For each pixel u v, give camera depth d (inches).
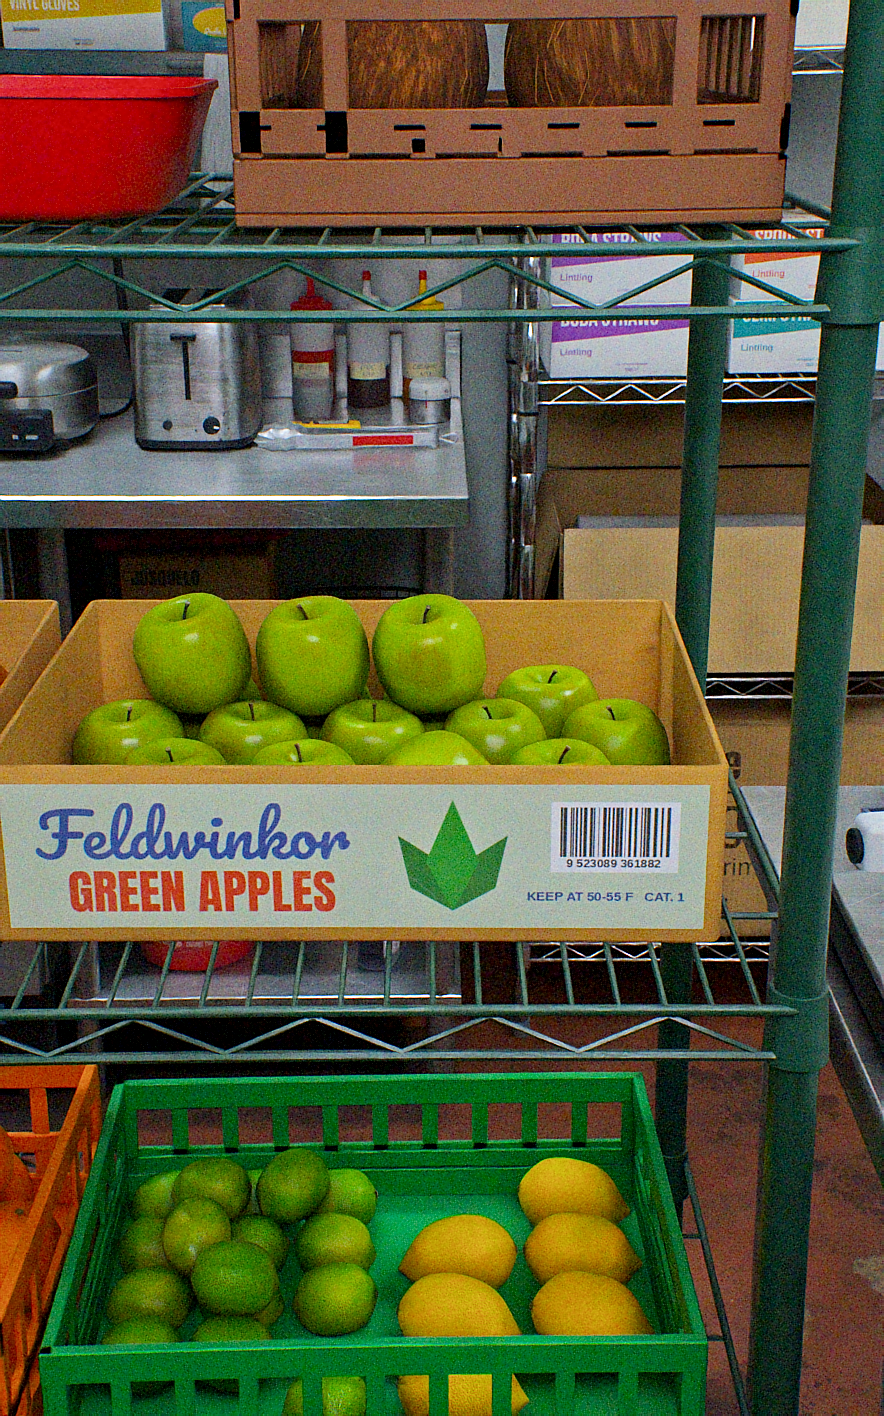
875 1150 40.46
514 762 42.36
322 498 88.26
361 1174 53.52
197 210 39.72
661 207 34.07
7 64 99.13
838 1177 95.75
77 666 46.90
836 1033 44.08
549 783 37.84
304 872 38.64
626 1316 47.78
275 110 33.50
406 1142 54.88
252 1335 47.21
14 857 38.62
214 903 38.93
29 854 38.59
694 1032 109.42
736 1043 37.05
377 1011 36.61
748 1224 91.97
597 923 38.94
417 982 101.52
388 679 45.26
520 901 38.79
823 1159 97.24
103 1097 102.87
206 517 88.56
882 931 43.79
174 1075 105.18
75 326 112.46
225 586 105.35
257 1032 109.60
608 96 39.23
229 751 44.43
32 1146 54.62
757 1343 39.93
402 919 38.99
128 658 49.77
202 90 36.41
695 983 115.07
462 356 113.22
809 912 35.91
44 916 39.10
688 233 32.82
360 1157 54.90
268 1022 110.73
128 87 42.20
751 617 99.27
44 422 94.87
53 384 96.63
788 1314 39.24
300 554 117.65
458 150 33.71
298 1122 100.51
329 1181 53.16
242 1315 47.73
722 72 40.88
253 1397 43.56
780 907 36.35
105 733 44.56
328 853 38.47
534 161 33.78
